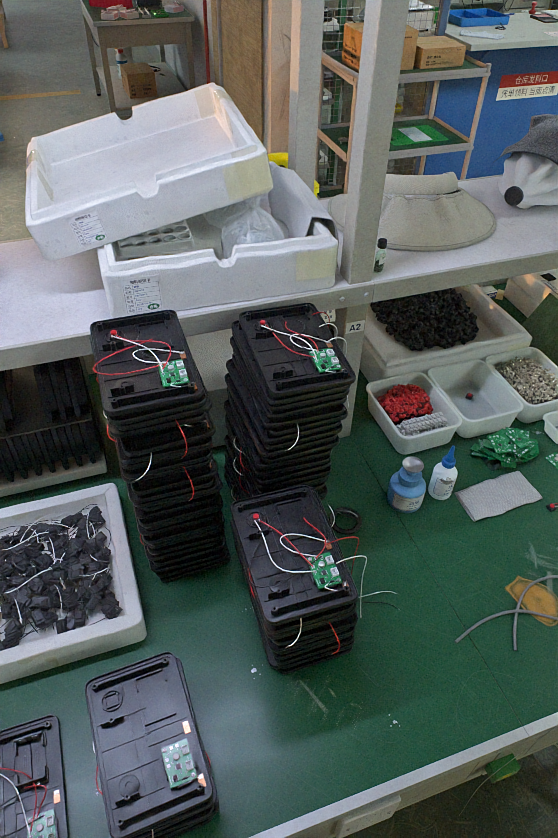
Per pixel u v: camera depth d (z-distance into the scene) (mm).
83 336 854
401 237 1043
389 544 1035
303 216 946
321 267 922
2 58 5875
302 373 809
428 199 1064
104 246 872
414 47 2764
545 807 1409
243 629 919
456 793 1427
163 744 734
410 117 3324
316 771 781
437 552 1025
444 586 979
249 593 939
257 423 855
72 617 888
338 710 837
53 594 907
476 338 1429
